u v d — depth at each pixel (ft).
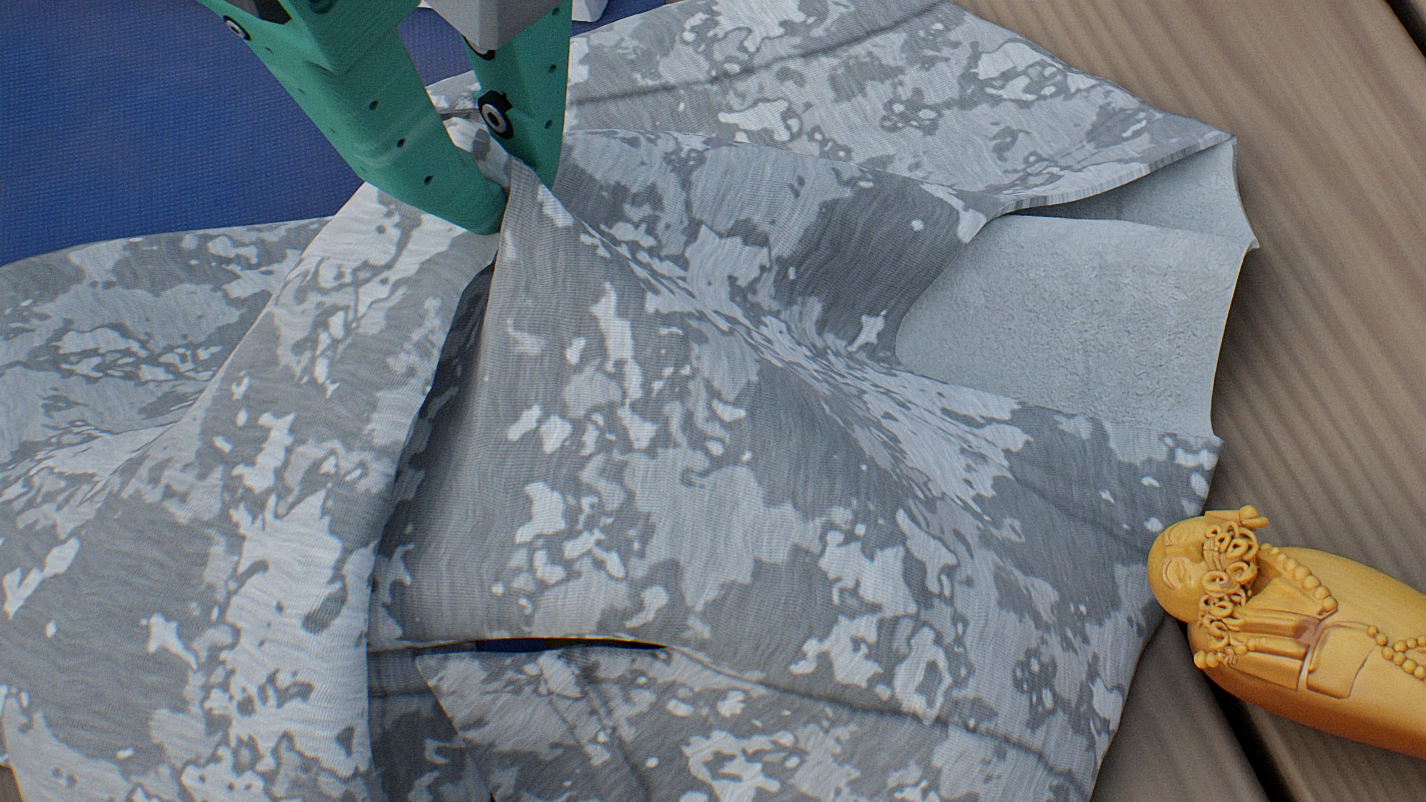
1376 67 2.243
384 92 1.708
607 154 1.936
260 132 2.364
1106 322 2.060
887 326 2.035
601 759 1.835
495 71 1.800
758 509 1.770
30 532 1.854
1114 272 2.061
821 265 2.000
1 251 2.324
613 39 2.295
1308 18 2.283
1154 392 2.060
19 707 1.810
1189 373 2.060
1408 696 1.833
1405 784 1.871
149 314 2.121
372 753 1.822
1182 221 2.165
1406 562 1.972
